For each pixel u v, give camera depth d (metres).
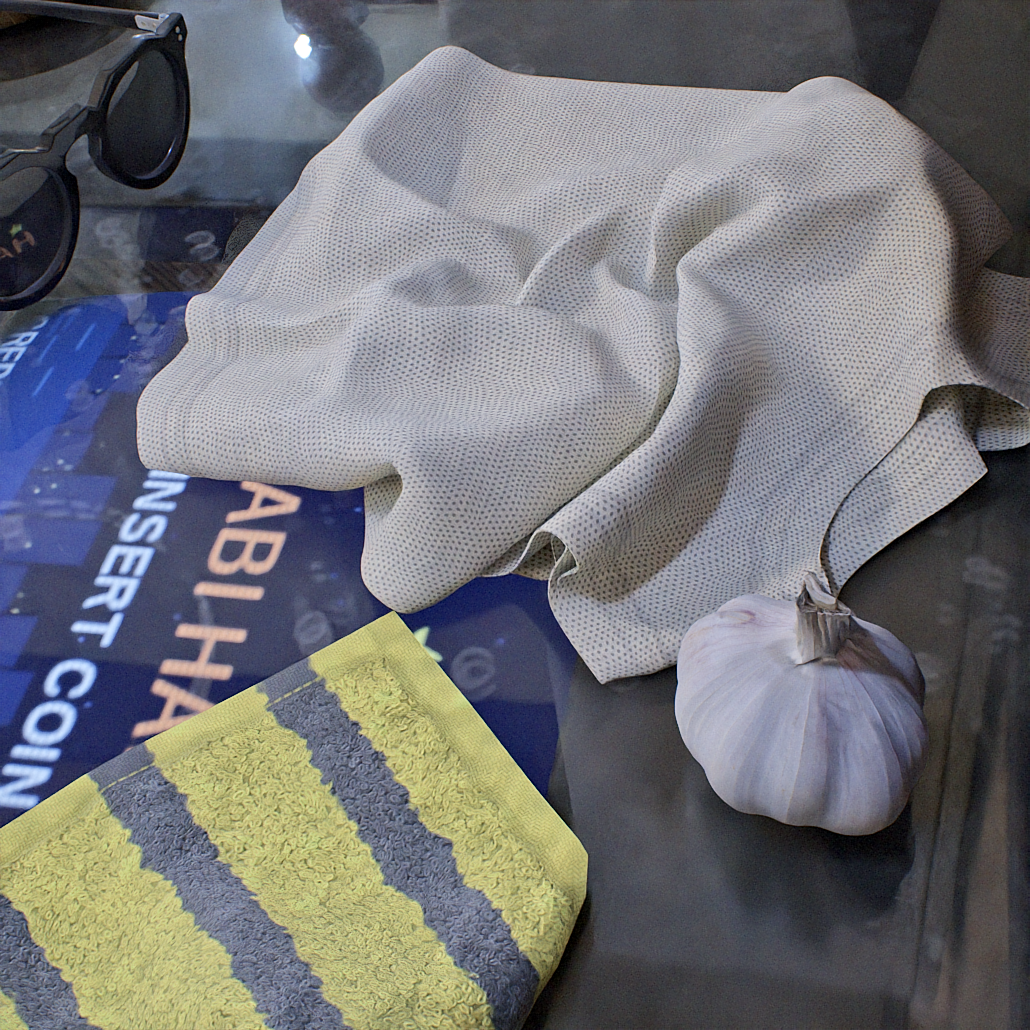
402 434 0.421
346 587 0.489
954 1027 0.340
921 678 0.358
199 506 0.520
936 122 0.554
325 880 0.368
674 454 0.411
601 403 0.442
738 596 0.405
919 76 0.574
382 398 0.451
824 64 0.586
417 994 0.328
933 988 0.346
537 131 0.564
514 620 0.476
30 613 0.498
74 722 0.466
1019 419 0.445
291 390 0.456
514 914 0.351
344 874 0.369
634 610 0.413
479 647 0.470
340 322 0.484
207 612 0.488
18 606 0.500
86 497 0.530
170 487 0.528
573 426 0.436
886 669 0.347
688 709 0.354
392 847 0.373
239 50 0.641
